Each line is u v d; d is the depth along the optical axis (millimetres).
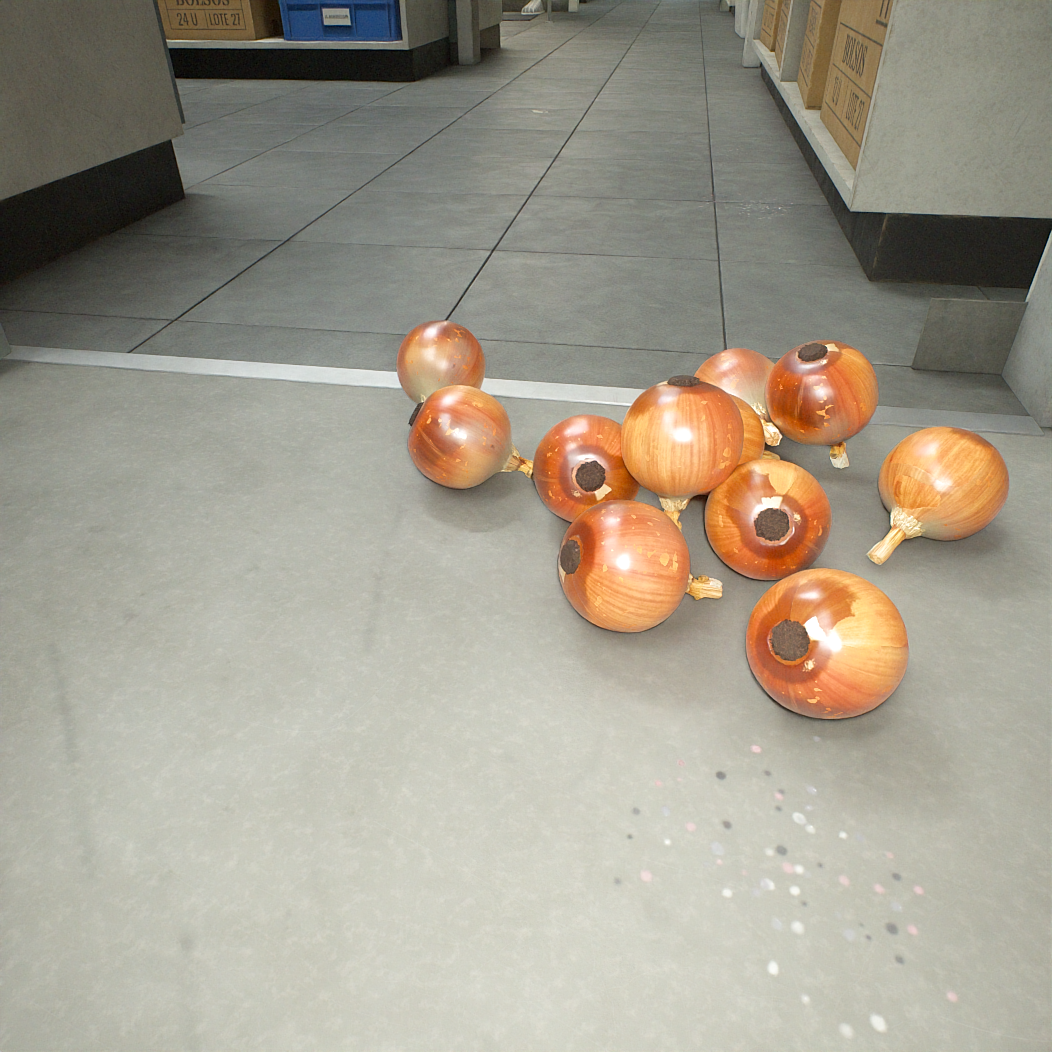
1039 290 683
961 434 502
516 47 3362
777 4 2116
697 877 344
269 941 323
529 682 436
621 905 334
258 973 313
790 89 1592
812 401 537
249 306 909
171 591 502
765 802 373
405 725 413
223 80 2566
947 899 334
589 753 397
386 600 493
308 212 1238
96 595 499
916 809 370
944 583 501
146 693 433
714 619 476
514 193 1322
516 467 588
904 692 428
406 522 560
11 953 320
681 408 462
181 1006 303
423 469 566
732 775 386
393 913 332
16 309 908
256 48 2492
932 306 718
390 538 545
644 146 1630
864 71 1001
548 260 1033
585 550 431
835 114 1169
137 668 448
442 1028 296
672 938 322
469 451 547
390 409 700
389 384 736
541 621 476
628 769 389
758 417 556
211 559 528
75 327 862
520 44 3471
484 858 352
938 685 432
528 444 647
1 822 369
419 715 418
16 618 483
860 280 959
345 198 1311
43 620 481
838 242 1084
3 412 702
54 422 686
